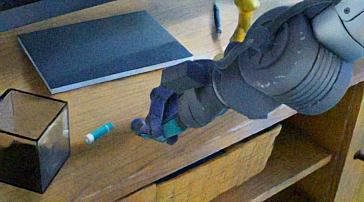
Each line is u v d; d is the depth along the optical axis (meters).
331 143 1.088
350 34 0.372
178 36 0.987
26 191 0.663
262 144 0.978
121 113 0.799
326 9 0.382
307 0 0.382
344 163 1.079
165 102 0.516
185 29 1.010
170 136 0.502
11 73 0.861
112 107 0.809
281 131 1.142
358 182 1.186
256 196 0.988
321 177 1.136
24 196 0.656
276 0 1.136
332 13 0.377
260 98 0.434
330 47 0.387
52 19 1.008
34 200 0.653
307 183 1.173
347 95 1.022
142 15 1.018
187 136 0.769
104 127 0.753
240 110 0.438
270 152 1.021
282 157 1.078
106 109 0.804
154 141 0.755
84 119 0.782
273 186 1.012
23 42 0.916
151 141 0.755
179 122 0.485
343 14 0.370
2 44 0.928
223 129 0.786
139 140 0.755
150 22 0.998
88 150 0.731
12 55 0.903
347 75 0.407
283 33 0.389
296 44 0.379
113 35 0.953
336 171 1.102
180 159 0.743
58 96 0.821
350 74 0.408
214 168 0.919
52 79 0.836
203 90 0.463
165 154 0.736
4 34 0.955
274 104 0.442
